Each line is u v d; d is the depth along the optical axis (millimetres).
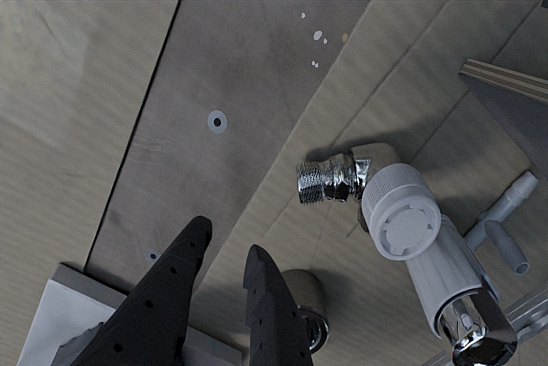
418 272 187
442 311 167
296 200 207
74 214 204
